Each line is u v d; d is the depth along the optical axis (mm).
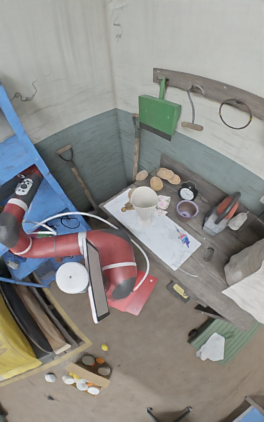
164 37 437
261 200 682
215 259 787
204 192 1000
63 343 947
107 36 574
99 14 400
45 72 574
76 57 605
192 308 1316
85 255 411
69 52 553
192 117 652
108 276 550
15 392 533
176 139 907
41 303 1224
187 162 975
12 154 587
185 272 756
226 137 658
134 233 888
